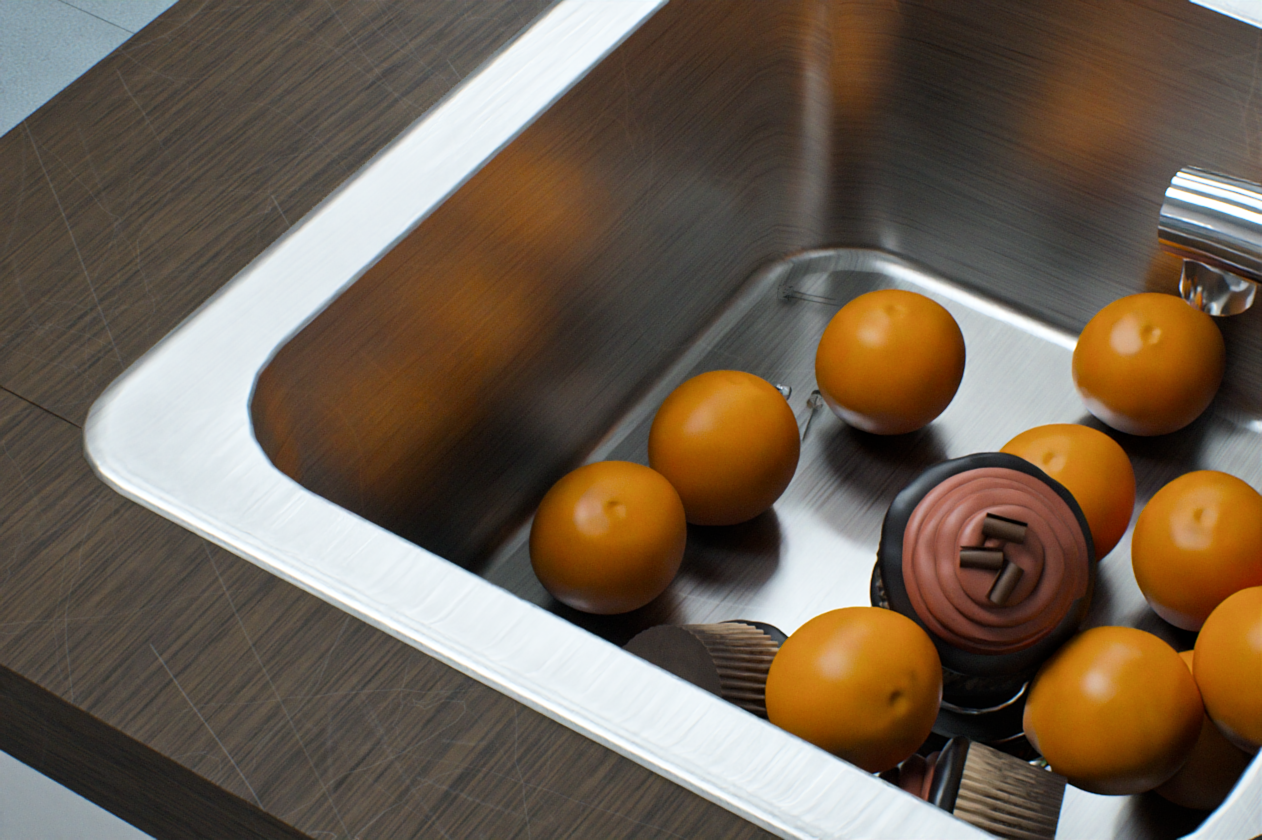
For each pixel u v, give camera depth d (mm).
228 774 808
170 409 901
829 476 1103
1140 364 1084
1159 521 1029
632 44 1034
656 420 1066
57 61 2487
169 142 988
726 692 946
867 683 916
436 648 837
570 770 811
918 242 1173
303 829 796
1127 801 1001
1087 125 1101
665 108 1069
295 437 944
